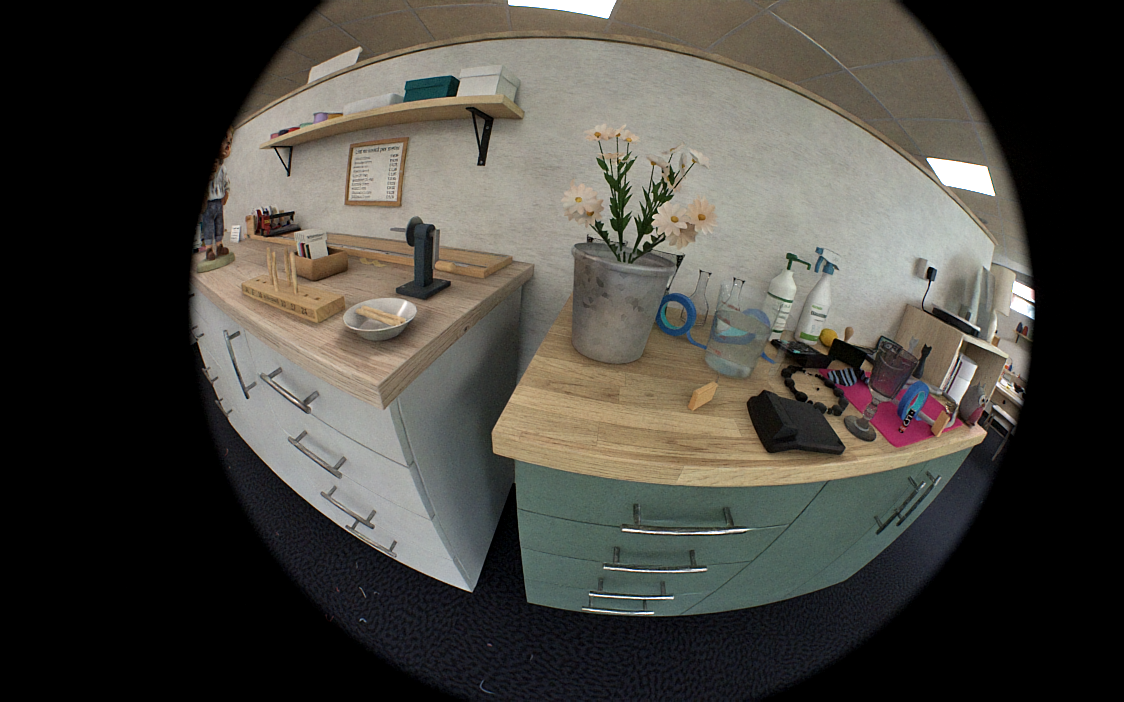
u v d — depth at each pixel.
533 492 0.335
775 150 0.660
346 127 0.589
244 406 0.387
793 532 0.371
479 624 0.477
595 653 0.462
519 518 0.362
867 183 0.654
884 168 0.627
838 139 0.623
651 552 0.383
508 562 0.723
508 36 0.570
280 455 0.427
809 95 0.580
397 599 0.443
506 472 0.872
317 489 0.439
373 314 0.311
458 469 0.490
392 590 0.463
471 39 0.568
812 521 0.361
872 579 0.566
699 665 0.416
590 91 0.641
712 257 0.770
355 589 0.394
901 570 0.538
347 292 0.399
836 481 0.322
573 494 0.331
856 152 0.627
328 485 0.407
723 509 0.334
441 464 0.418
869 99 1.098
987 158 0.666
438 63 0.600
